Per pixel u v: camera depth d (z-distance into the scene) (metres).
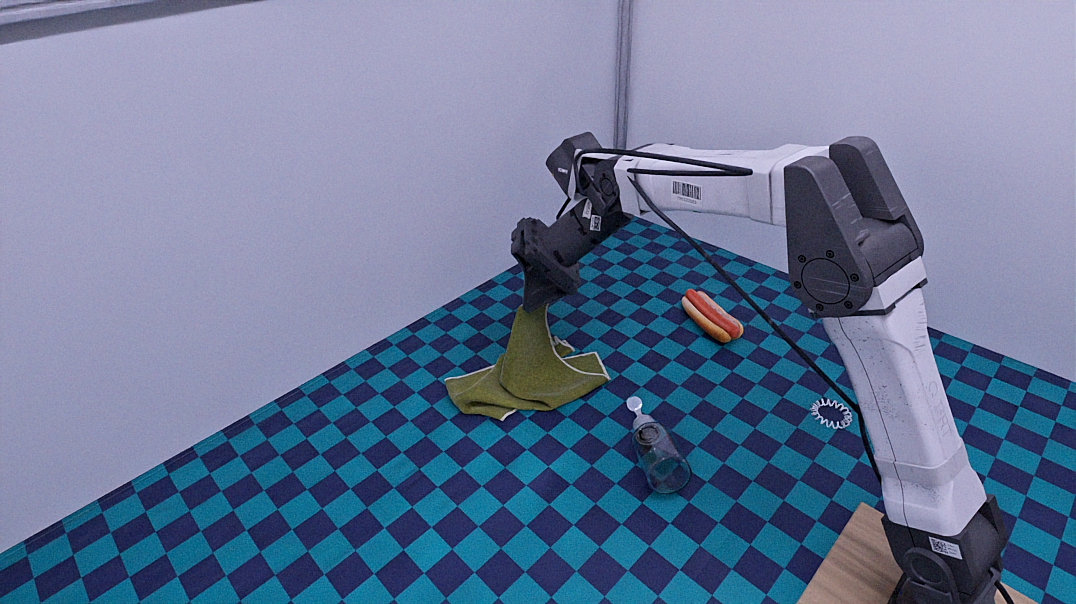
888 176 0.470
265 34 0.673
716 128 1.054
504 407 0.831
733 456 0.749
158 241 0.678
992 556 0.484
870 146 0.469
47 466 0.687
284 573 0.650
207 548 0.680
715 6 0.960
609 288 1.066
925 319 0.471
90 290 0.648
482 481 0.737
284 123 0.727
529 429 0.802
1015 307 0.836
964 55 0.755
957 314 0.896
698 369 0.882
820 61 0.881
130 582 0.651
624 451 0.764
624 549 0.653
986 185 0.798
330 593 0.629
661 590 0.614
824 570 0.610
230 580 0.647
